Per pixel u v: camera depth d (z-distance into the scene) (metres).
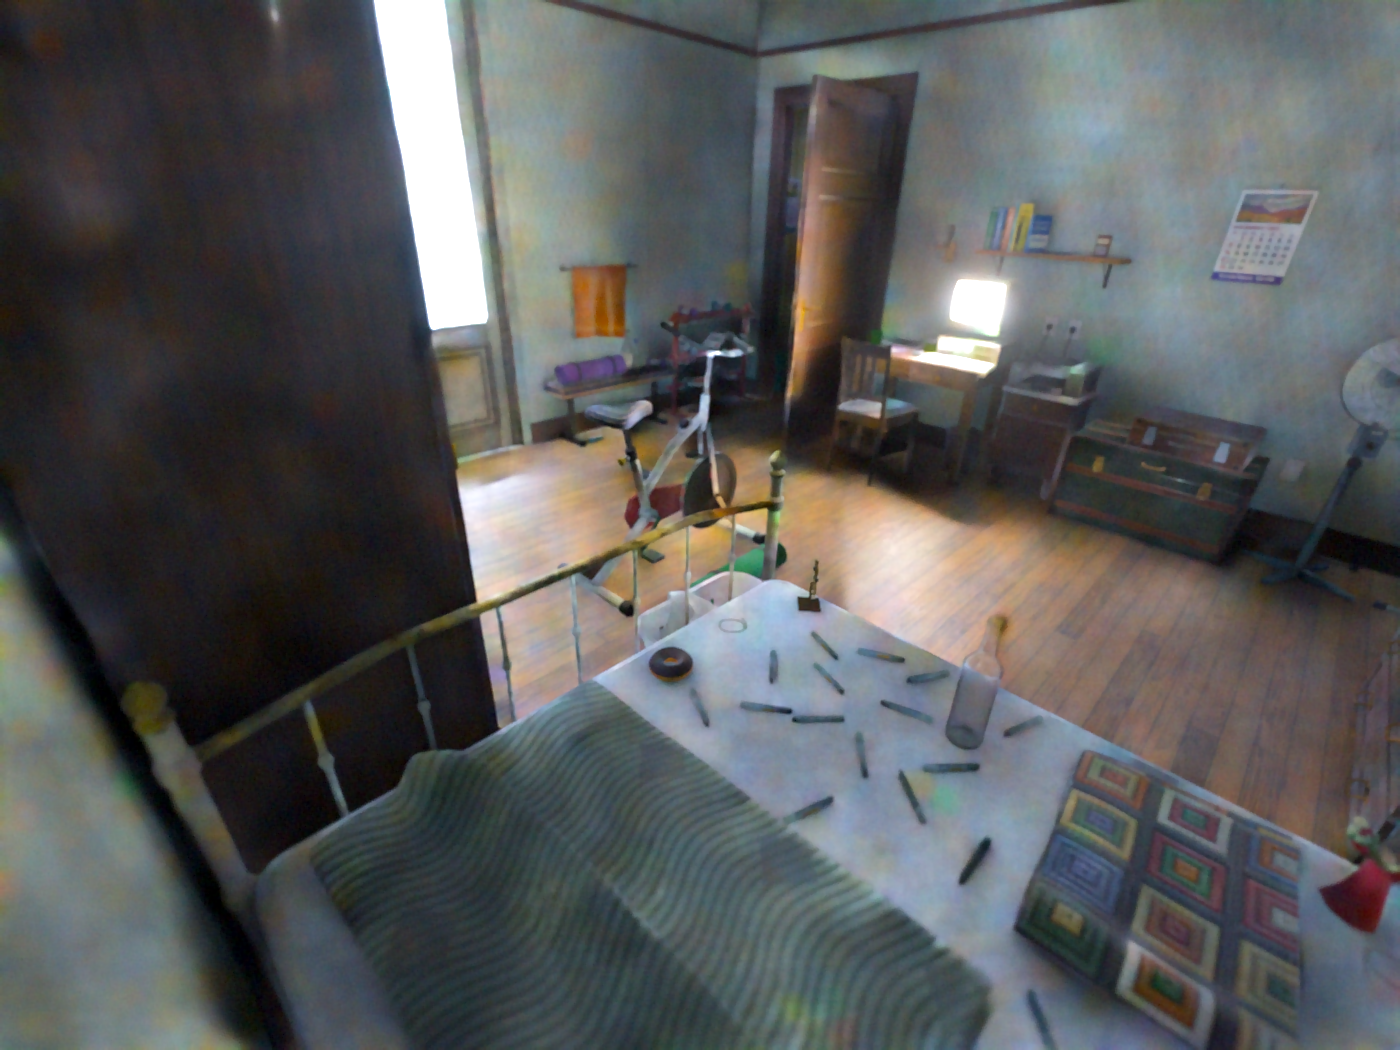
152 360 0.842
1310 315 3.185
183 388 0.875
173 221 0.811
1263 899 1.000
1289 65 2.977
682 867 1.020
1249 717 2.298
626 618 2.722
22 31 0.677
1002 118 3.858
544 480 4.023
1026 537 3.525
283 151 0.865
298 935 0.929
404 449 1.123
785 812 1.144
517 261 4.057
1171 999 0.844
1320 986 0.911
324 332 0.973
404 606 1.227
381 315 1.022
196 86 0.784
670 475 4.162
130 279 0.801
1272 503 3.520
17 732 0.520
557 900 0.944
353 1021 0.835
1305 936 0.974
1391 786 1.578
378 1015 0.842
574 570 1.350
